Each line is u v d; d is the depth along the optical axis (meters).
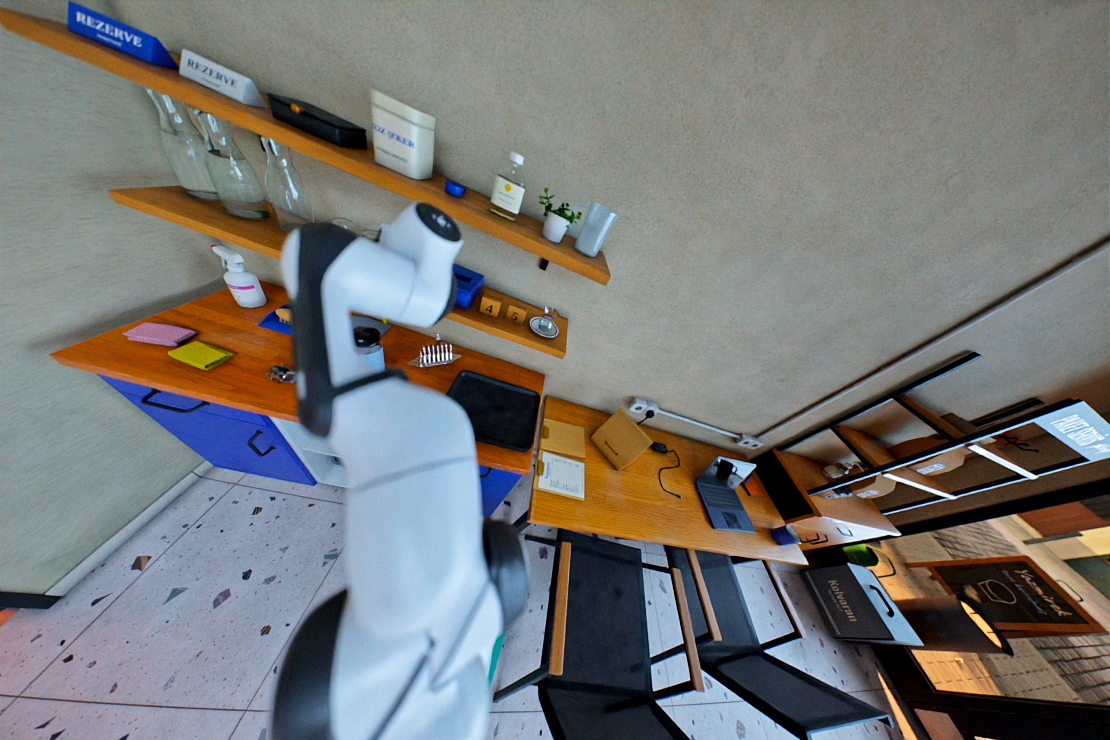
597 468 1.090
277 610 0.867
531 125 0.599
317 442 0.928
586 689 0.788
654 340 1.030
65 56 0.451
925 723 1.421
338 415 0.187
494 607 0.221
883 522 1.436
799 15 0.466
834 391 1.192
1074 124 0.533
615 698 0.794
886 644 1.583
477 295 0.820
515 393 1.006
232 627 0.803
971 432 1.014
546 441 1.078
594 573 1.026
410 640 0.186
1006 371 1.055
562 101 0.568
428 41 0.512
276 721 0.147
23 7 0.394
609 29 0.492
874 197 0.660
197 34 0.507
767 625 1.540
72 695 0.613
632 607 0.993
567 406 1.296
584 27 0.492
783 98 0.546
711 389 1.220
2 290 0.476
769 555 1.119
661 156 0.628
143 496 0.846
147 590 0.781
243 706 0.713
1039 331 0.911
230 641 0.782
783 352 1.042
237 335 0.732
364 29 0.502
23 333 0.517
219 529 0.943
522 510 1.464
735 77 0.528
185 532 0.901
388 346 0.936
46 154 0.472
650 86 0.545
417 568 0.162
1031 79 0.495
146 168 0.610
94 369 0.549
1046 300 0.826
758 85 0.534
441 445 0.209
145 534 0.857
